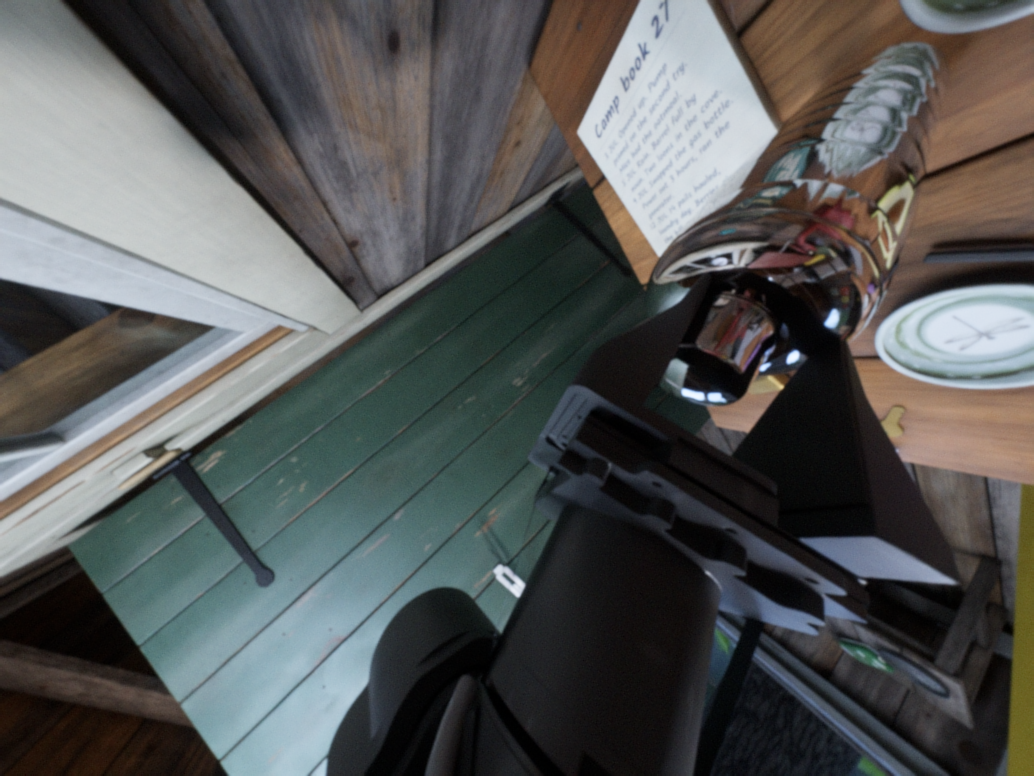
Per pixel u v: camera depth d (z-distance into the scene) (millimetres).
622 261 1008
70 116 138
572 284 963
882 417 312
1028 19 142
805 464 92
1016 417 236
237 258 286
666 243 351
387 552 727
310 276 404
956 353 231
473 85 336
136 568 667
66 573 978
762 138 230
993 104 161
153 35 150
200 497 704
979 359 224
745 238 102
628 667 65
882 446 81
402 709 91
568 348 910
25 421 449
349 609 691
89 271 243
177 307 343
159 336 496
